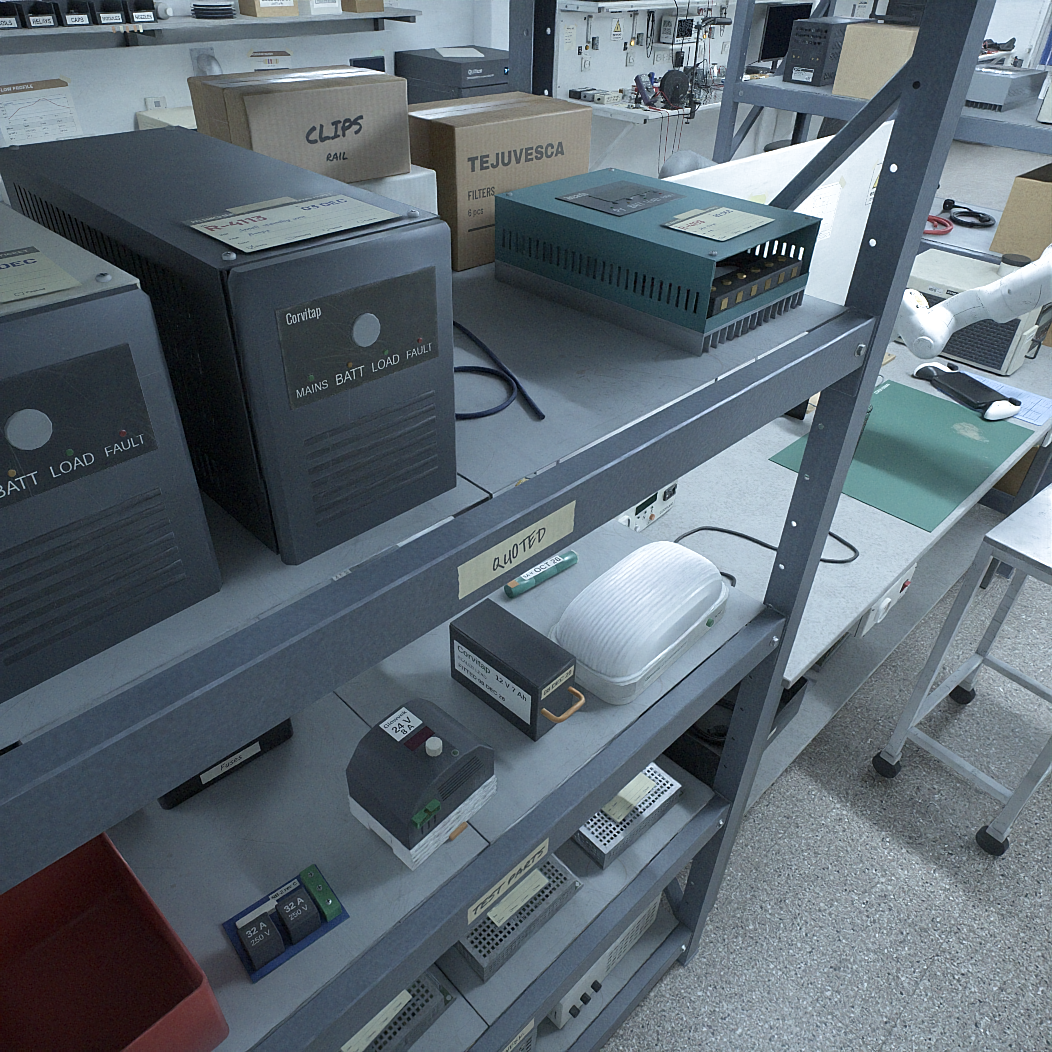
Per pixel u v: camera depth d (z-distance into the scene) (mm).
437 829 833
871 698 2422
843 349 864
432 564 530
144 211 489
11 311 363
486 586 585
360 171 821
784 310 891
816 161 878
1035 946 1835
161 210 492
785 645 1206
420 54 4128
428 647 1089
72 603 429
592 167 5095
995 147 8976
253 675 459
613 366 769
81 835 422
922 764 2233
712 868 1552
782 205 926
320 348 457
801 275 876
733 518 1690
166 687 438
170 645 460
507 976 1181
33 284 385
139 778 433
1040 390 2210
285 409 460
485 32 4456
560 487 604
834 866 1981
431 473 569
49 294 379
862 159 2074
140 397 406
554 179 1000
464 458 629
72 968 743
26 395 366
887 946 1827
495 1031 1123
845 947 1823
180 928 778
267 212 489
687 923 1700
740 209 872
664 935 1685
